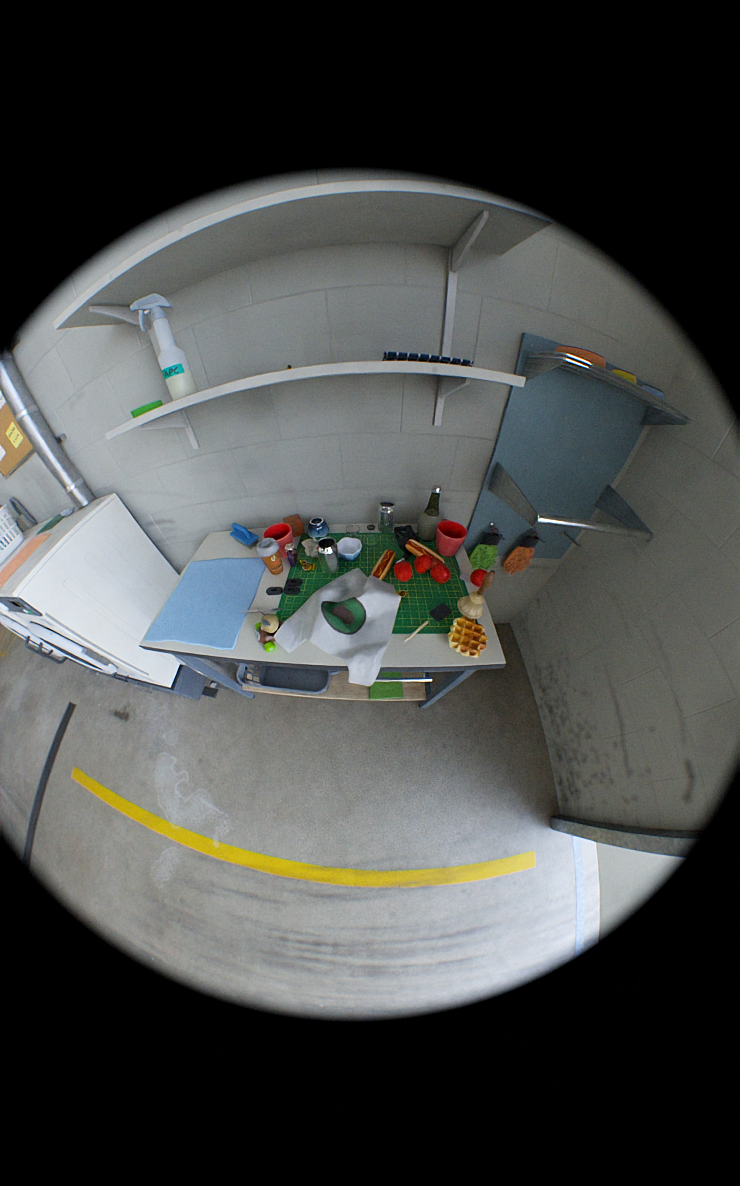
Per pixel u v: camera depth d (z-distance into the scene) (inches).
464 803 33.90
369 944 17.88
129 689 51.01
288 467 28.97
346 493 32.06
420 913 21.29
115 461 25.54
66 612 21.07
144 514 34.65
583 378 14.49
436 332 15.33
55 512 31.57
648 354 9.07
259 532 36.44
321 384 20.52
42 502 28.80
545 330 12.42
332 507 34.11
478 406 20.76
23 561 18.23
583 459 21.98
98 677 52.83
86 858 20.07
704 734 9.11
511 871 23.53
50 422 17.28
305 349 17.45
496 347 15.30
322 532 33.53
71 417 18.06
